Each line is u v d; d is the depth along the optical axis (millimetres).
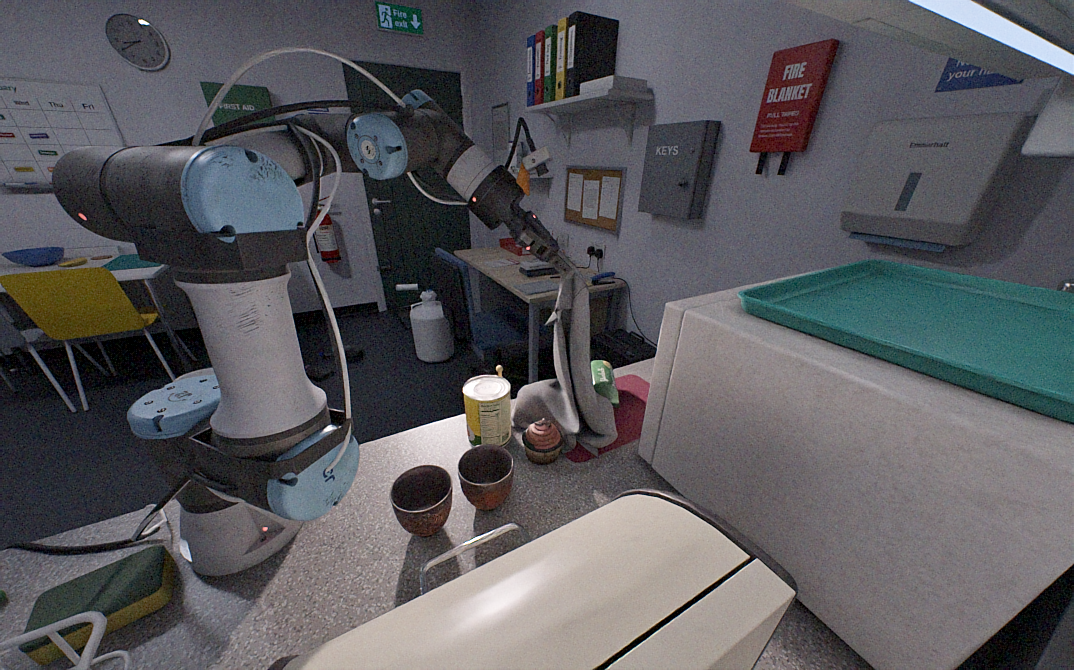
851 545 332
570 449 604
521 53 2527
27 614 382
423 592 357
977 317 419
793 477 366
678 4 1478
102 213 270
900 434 284
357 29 2703
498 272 2223
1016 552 243
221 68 2463
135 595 370
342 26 2658
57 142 2257
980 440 247
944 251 981
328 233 3002
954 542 270
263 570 426
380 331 3188
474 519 489
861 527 322
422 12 2839
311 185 2952
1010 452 236
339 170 345
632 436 637
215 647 358
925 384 295
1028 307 451
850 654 359
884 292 497
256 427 309
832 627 363
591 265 2341
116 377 2480
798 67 1142
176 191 237
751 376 382
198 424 359
